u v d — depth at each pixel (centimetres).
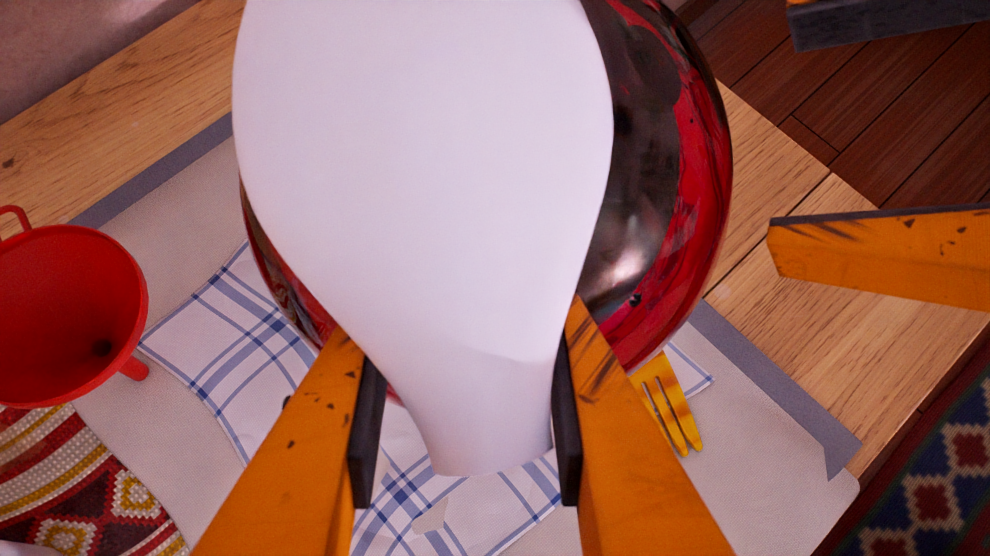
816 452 50.0
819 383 52.3
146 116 58.8
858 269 10.7
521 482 48.3
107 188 56.3
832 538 121.0
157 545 46.1
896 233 10.2
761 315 54.1
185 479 47.7
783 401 51.3
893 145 150.6
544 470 48.6
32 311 42.6
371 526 46.9
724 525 47.8
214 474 47.9
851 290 55.1
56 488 47.2
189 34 61.9
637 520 8.0
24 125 58.1
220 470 48.0
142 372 49.4
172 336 51.2
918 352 53.4
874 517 122.5
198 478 47.8
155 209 55.0
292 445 8.8
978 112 154.4
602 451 8.8
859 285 11.1
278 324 51.8
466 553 46.5
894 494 124.0
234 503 8.0
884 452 127.0
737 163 58.9
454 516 47.3
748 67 156.8
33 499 46.8
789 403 51.3
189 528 46.6
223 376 50.3
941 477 125.3
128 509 46.8
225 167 56.5
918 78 157.2
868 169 148.3
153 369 50.3
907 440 127.5
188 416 49.2
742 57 157.8
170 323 51.5
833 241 10.6
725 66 156.7
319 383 9.7
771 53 158.4
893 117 153.2
